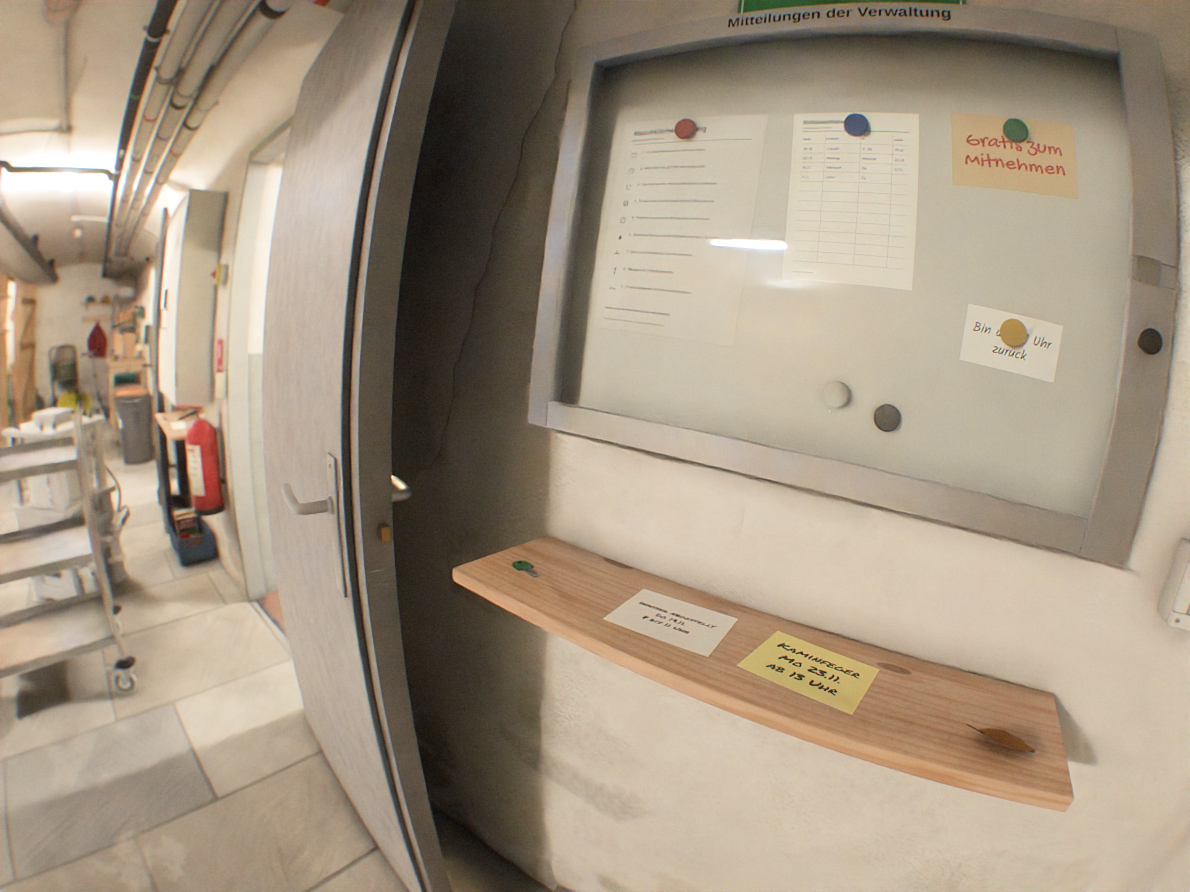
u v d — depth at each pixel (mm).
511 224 764
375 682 662
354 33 602
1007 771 351
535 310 760
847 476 510
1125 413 363
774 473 549
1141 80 281
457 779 1134
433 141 857
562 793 918
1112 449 374
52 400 3840
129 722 990
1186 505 378
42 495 1202
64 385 4244
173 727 1076
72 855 470
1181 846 341
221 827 843
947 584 528
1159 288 326
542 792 949
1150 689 408
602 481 745
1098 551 389
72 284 4003
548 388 687
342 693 802
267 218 1665
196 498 1740
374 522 606
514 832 1041
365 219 528
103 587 1026
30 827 430
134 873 561
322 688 963
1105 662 438
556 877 996
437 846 775
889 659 543
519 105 735
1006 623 500
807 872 667
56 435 1190
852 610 589
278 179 1645
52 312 3806
